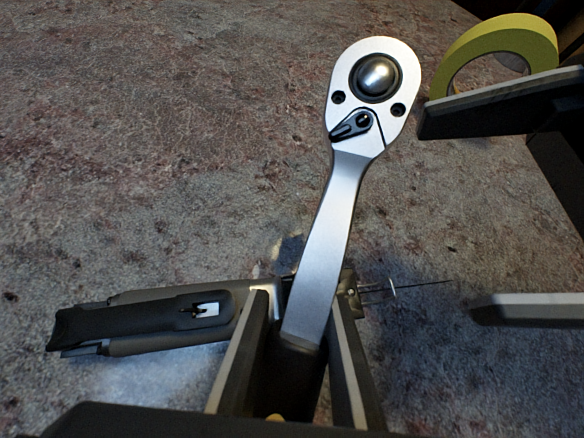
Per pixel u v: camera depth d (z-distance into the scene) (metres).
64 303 0.177
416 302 0.215
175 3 0.398
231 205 0.234
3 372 0.154
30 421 0.146
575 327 0.069
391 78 0.105
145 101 0.284
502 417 0.182
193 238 0.214
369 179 0.275
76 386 0.156
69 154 0.236
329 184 0.114
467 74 0.423
